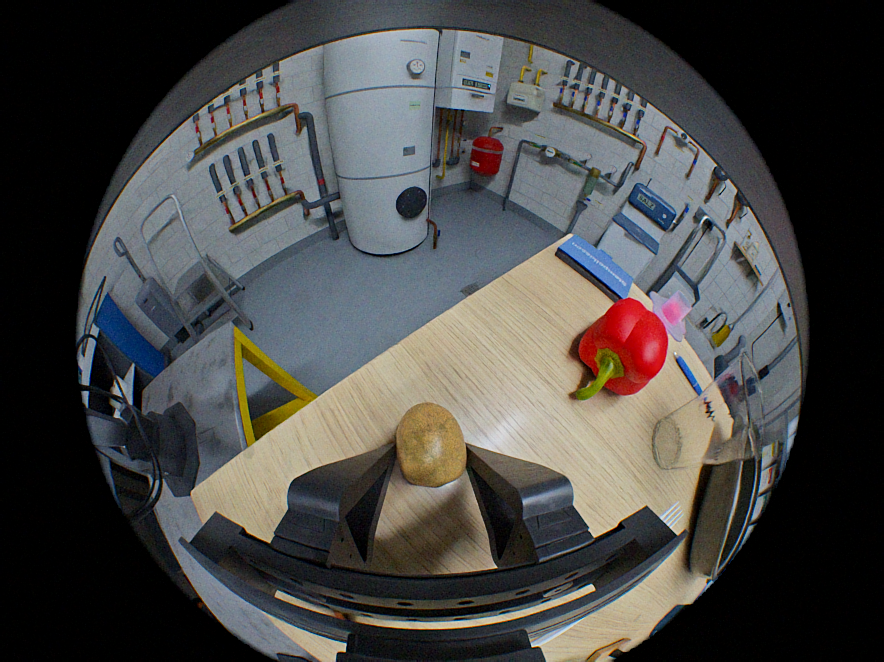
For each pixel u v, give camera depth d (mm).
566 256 253
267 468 117
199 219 707
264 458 120
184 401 250
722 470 73
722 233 514
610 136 871
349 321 1196
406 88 604
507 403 161
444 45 604
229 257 1060
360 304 1263
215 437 237
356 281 1357
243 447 245
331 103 618
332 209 1451
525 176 1662
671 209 745
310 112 763
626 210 1040
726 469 67
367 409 152
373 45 344
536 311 210
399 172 992
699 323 971
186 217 613
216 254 959
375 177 976
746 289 492
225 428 251
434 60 527
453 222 1790
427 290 1350
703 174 454
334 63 403
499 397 163
